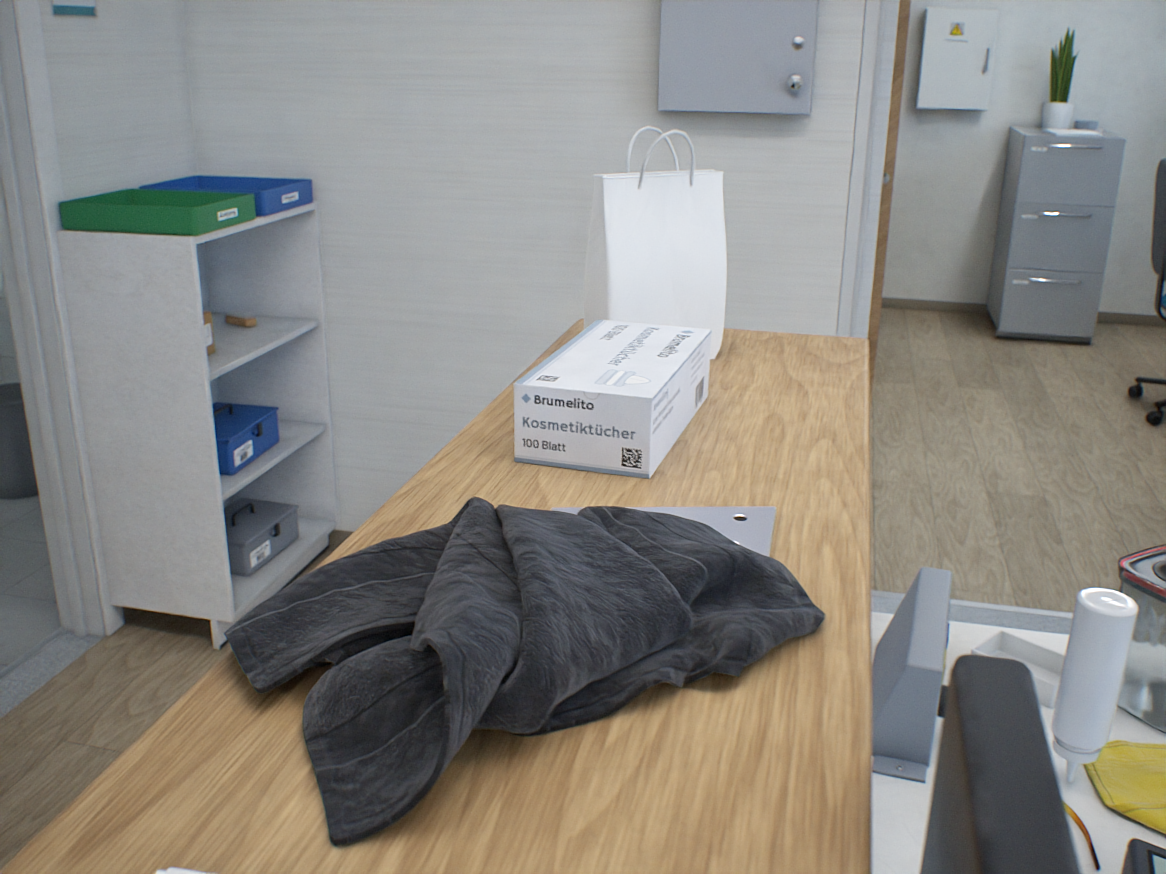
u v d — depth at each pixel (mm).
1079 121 5547
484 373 2902
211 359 2565
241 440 2690
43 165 2330
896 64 3531
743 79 2429
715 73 2439
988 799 382
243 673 572
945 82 5666
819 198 2551
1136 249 5801
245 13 2738
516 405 849
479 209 2759
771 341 1226
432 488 813
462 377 2921
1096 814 986
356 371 2992
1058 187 5248
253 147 2851
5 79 2267
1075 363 5170
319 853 445
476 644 492
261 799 477
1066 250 5332
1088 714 978
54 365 2473
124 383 2470
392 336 2931
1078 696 979
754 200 2589
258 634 570
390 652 534
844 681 571
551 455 854
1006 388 4773
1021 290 5444
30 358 2468
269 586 2788
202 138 2877
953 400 4601
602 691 549
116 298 2402
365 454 3070
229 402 3099
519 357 2863
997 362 5168
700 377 984
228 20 2755
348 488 3120
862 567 697
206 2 2753
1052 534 3337
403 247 2841
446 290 2851
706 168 2591
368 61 2703
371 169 2793
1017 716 429
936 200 5968
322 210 2862
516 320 2832
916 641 1061
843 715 542
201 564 2584
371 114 2745
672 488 818
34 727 2338
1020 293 5450
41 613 2808
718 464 866
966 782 400
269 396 3060
